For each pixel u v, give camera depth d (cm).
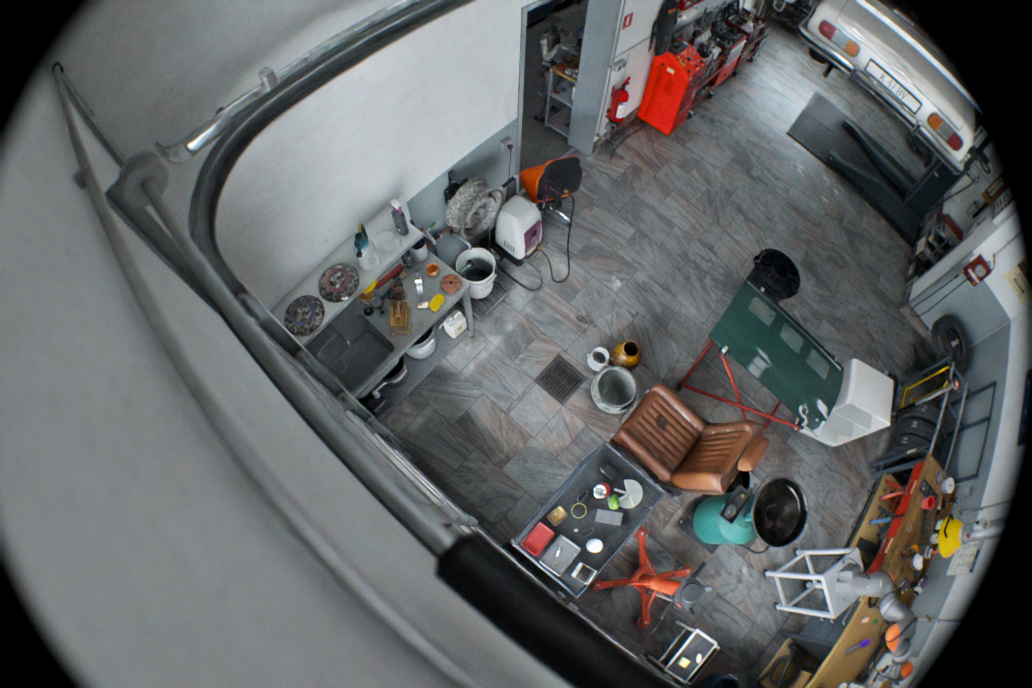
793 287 355.3
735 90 519.3
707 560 330.2
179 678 12.0
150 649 12.0
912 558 238.7
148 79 108.3
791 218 444.3
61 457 15.5
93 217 50.5
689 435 319.9
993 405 248.0
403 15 96.2
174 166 142.8
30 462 12.7
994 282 265.4
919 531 245.8
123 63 95.5
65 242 33.5
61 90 63.1
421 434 369.3
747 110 505.2
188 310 77.8
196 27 109.1
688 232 433.7
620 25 312.5
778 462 355.7
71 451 16.8
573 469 359.1
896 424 361.7
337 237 258.4
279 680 17.8
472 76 246.4
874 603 225.8
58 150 48.0
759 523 239.7
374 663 28.4
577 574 254.1
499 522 345.6
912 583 220.8
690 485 282.8
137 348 37.7
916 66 200.3
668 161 465.9
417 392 381.2
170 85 117.6
